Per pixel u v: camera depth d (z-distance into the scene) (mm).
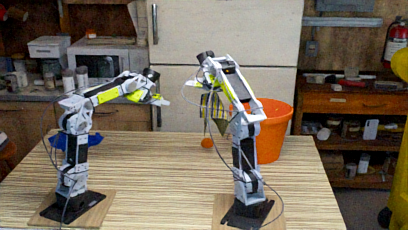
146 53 2598
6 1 3002
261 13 2117
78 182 1568
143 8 2706
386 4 2750
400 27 2726
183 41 2205
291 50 2191
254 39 2178
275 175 1890
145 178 1864
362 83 2737
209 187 1799
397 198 2486
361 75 2935
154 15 2094
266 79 2270
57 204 1636
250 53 2212
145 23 2747
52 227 1544
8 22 3070
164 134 2281
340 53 2914
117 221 1580
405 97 2702
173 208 1658
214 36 2184
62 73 2504
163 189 1783
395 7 2755
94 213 1599
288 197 1730
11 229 1536
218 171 1922
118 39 2775
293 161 2009
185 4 2120
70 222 1541
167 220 1587
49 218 1563
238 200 1561
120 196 1733
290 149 2123
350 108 2759
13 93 2591
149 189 1783
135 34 3053
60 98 2554
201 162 1998
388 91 2697
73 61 2650
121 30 3046
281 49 2192
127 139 2223
